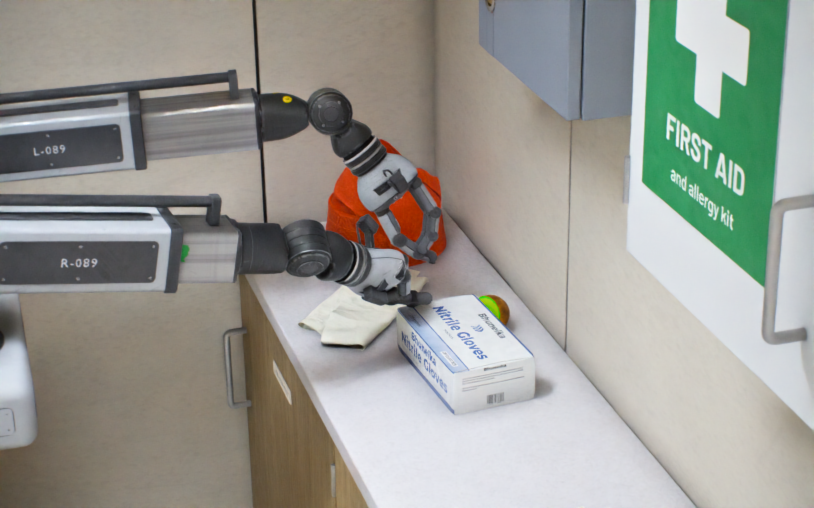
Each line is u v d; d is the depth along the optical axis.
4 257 2.091
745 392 1.964
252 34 2.816
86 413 2.996
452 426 2.315
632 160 1.750
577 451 2.252
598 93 2.085
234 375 3.053
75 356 2.948
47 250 2.109
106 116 2.374
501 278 2.727
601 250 2.322
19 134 2.363
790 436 1.874
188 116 2.399
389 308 2.609
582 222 2.374
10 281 2.106
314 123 2.438
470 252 2.817
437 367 2.366
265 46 2.831
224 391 3.059
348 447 2.271
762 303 1.519
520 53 2.210
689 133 1.610
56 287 2.133
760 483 1.959
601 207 2.301
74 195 2.140
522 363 2.346
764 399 1.921
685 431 2.139
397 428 2.313
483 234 2.799
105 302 2.925
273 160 2.914
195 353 3.013
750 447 1.971
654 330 2.188
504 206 2.680
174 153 2.418
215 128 2.412
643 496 2.153
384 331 2.569
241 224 2.241
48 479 3.025
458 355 2.356
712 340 2.029
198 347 3.010
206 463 3.106
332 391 2.407
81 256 2.128
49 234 2.103
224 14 2.789
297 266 2.264
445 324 2.441
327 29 2.851
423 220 2.525
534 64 2.167
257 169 2.912
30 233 2.094
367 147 2.455
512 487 2.177
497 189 2.701
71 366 2.953
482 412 2.348
